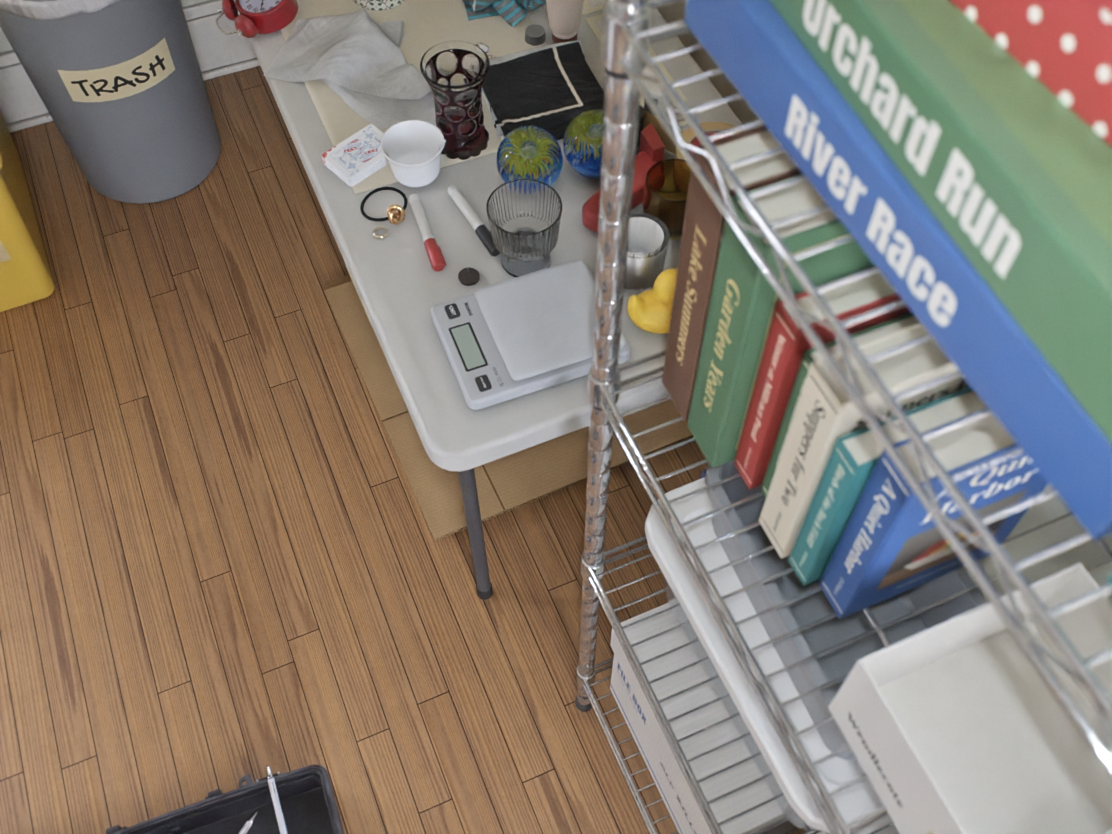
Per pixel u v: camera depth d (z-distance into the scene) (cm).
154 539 205.1
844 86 57.6
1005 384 52.6
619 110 77.2
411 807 179.2
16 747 184.5
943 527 54.5
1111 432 46.4
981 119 49.4
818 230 76.2
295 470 213.0
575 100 158.9
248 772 182.2
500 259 145.1
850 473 78.6
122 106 225.8
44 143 260.6
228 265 240.7
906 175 54.8
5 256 221.0
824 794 84.9
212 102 268.3
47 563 202.5
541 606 198.0
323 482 211.6
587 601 149.5
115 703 188.5
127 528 206.3
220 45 267.9
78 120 228.6
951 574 109.5
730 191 78.0
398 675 191.1
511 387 131.4
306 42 167.9
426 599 198.7
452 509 205.7
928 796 76.3
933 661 89.9
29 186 253.2
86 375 225.0
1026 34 50.4
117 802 179.7
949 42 52.2
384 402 218.5
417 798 180.0
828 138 59.4
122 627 195.8
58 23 206.9
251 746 184.5
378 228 147.9
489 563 202.5
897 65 52.7
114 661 192.5
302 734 185.6
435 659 192.6
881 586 89.6
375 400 218.7
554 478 209.2
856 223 59.8
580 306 136.7
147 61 221.1
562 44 165.3
